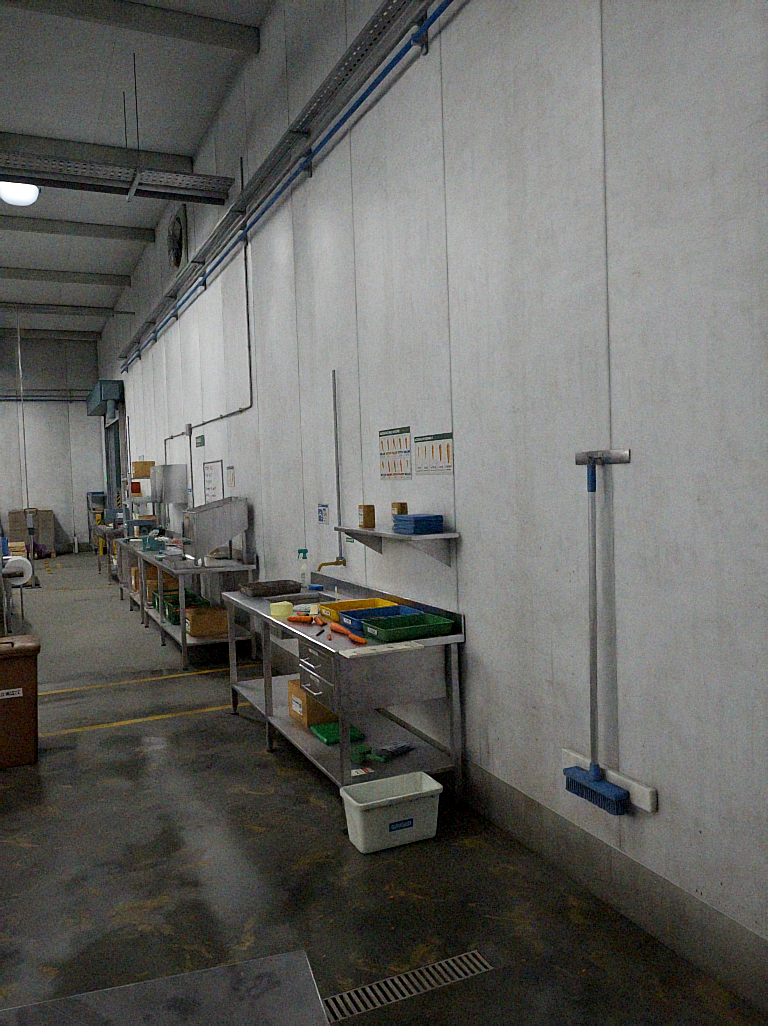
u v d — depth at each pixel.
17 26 6.426
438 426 4.116
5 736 4.787
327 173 5.348
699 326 2.523
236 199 6.909
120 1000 1.570
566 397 3.149
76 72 7.173
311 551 6.028
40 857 3.628
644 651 2.821
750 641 2.405
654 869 2.830
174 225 9.673
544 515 3.320
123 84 7.418
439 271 4.026
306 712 4.632
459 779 3.993
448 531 4.053
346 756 3.736
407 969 2.711
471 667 3.931
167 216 10.692
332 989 2.619
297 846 3.646
